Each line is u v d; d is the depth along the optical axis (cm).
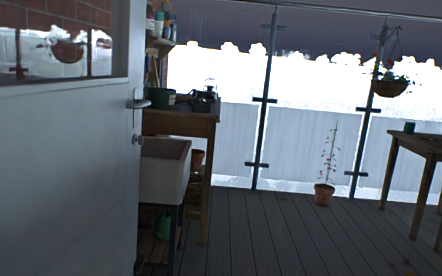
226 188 327.3
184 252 215.1
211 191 316.4
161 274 191.7
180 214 211.9
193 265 202.7
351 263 221.0
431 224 291.5
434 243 258.5
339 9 287.0
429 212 317.0
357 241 250.2
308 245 238.0
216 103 255.6
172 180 164.4
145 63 235.6
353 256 229.5
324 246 238.7
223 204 291.0
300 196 325.3
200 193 225.6
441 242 242.1
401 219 295.7
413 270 219.9
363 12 287.7
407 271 218.1
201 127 207.2
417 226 257.4
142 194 166.0
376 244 248.5
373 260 227.0
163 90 219.9
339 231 262.9
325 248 236.2
